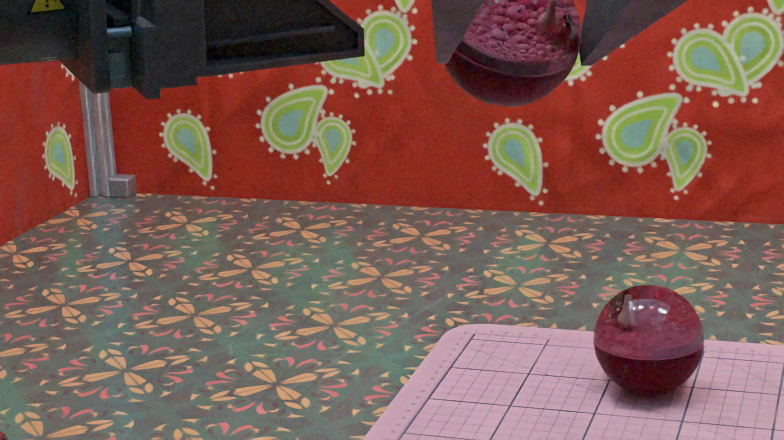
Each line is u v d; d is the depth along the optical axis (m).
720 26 1.176
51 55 0.576
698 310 1.022
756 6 1.163
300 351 0.980
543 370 0.926
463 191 1.283
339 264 1.154
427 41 1.256
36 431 0.876
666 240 1.176
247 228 1.258
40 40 0.564
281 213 1.298
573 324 1.006
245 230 1.253
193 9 0.541
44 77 1.294
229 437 0.856
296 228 1.252
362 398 0.901
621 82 1.213
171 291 1.109
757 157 1.195
